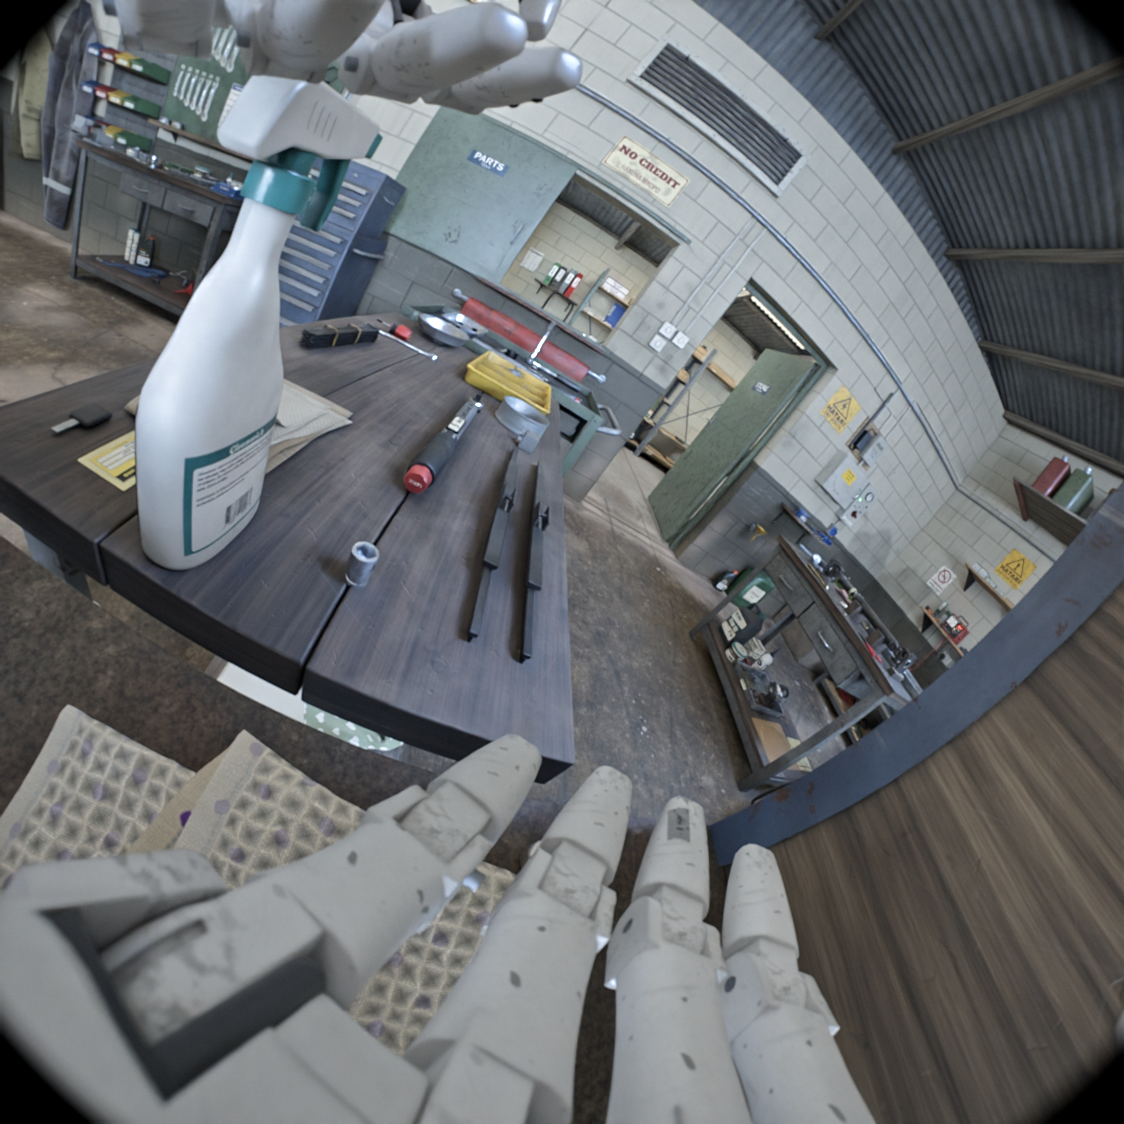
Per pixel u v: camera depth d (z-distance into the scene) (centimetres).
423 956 7.9
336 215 148.6
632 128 158.8
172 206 114.2
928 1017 6.7
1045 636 10.5
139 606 17.4
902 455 283.5
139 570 15.9
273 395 19.0
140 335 132.6
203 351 12.5
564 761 25.9
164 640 72.2
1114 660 7.5
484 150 163.3
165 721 10.2
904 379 244.9
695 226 195.1
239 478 19.2
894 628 320.4
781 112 143.8
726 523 319.6
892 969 9.0
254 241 11.7
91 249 141.5
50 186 99.4
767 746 171.3
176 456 13.6
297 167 10.5
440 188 175.2
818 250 197.1
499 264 206.3
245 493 20.8
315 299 169.0
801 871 15.9
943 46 73.4
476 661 28.3
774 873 6.2
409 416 51.2
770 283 213.8
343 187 140.1
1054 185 84.3
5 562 7.9
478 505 44.6
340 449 36.8
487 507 45.4
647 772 141.5
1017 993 5.1
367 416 44.7
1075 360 142.7
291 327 51.0
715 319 229.8
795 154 157.3
